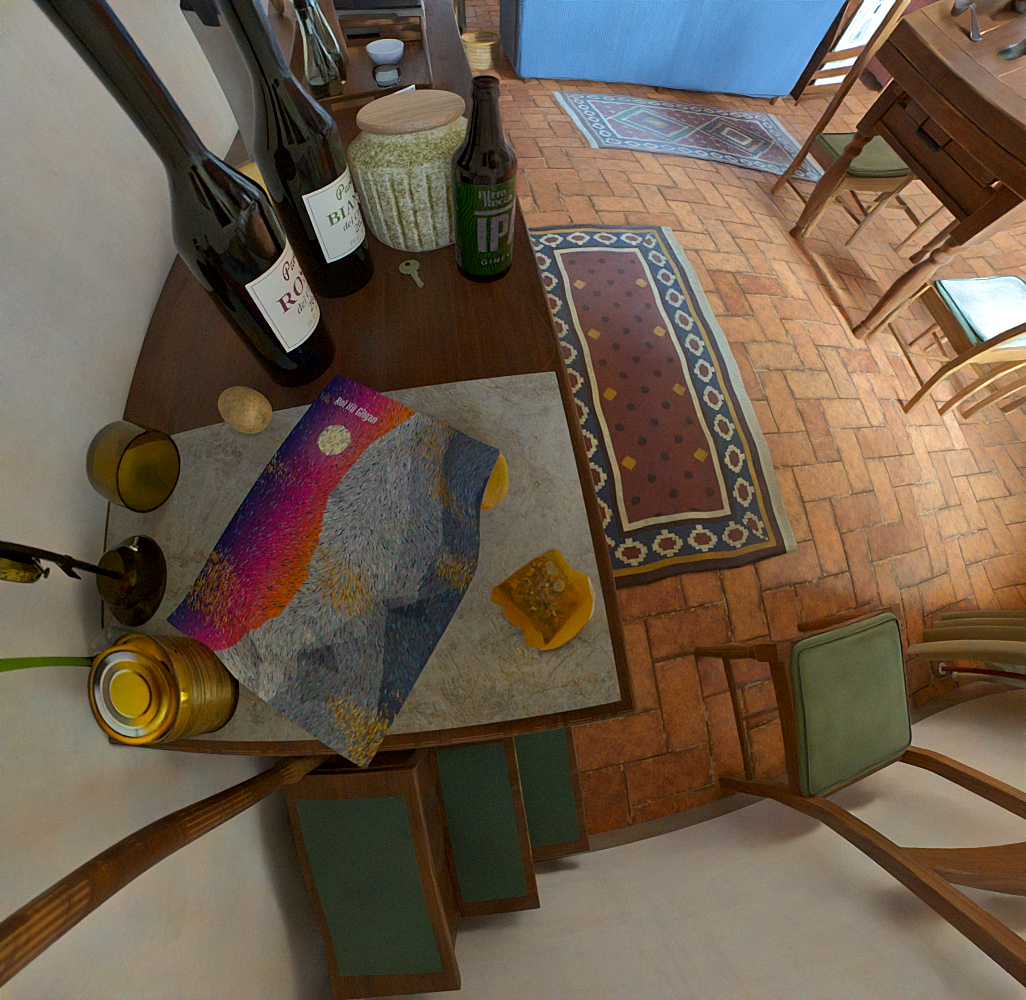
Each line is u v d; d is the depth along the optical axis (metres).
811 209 1.557
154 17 0.434
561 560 0.349
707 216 1.767
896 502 1.364
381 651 0.329
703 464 1.373
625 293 1.572
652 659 1.211
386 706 0.317
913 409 1.442
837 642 0.788
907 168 1.388
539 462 0.375
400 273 0.437
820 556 1.300
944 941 0.448
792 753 0.766
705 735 1.148
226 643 0.323
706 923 0.546
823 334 1.578
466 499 0.324
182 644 0.276
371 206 0.386
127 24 0.395
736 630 1.233
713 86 2.207
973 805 0.641
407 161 0.325
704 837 0.890
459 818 0.705
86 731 0.274
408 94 0.317
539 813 0.898
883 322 1.460
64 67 0.321
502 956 0.565
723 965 0.450
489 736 0.315
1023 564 1.300
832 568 1.289
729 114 2.245
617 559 1.283
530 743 0.944
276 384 0.396
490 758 0.737
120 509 0.357
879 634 0.790
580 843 0.877
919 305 1.728
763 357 1.517
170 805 0.352
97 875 0.177
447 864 0.667
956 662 1.183
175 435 0.380
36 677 0.240
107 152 0.336
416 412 0.384
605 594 0.346
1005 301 1.136
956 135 0.959
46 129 0.293
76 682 0.277
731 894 0.609
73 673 0.276
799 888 0.555
